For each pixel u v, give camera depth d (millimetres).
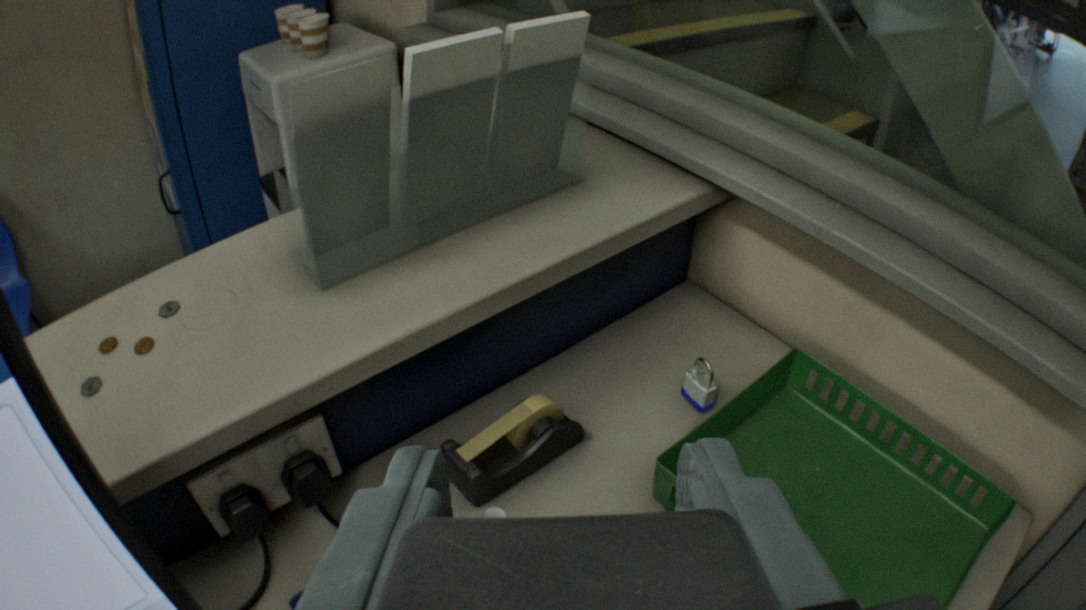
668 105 868
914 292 616
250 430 494
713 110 831
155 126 1509
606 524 56
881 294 728
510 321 754
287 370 525
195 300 592
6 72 1343
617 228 711
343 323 576
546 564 50
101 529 314
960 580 563
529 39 622
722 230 895
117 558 327
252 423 492
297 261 648
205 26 1349
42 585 281
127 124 1793
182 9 1279
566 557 51
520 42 617
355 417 658
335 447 657
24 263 1682
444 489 146
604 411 772
